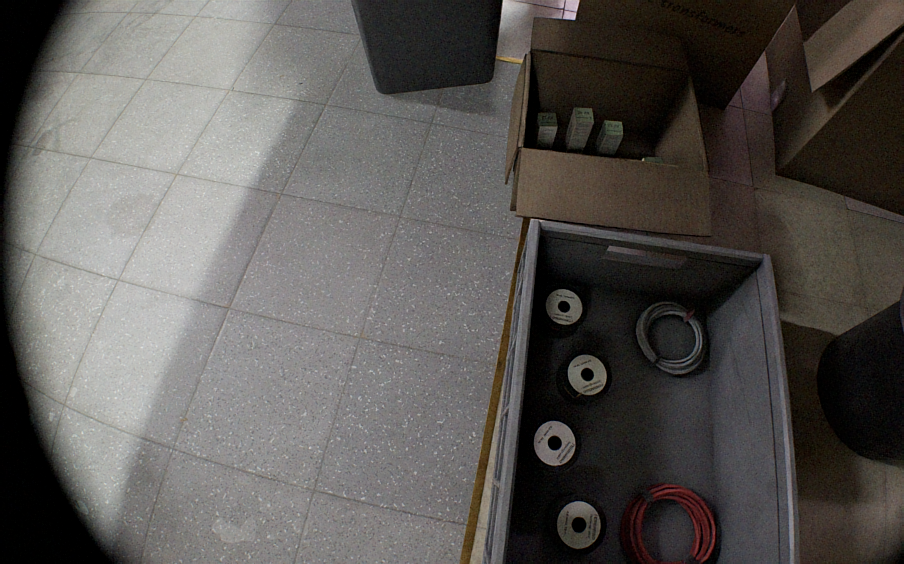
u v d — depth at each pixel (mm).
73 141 716
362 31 678
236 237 658
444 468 541
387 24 669
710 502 528
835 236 748
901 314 459
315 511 505
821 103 692
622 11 753
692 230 551
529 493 521
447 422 566
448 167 746
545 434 512
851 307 686
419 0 644
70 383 534
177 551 463
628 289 640
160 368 560
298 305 619
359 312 622
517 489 522
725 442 534
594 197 558
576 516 474
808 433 589
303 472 523
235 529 485
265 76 811
